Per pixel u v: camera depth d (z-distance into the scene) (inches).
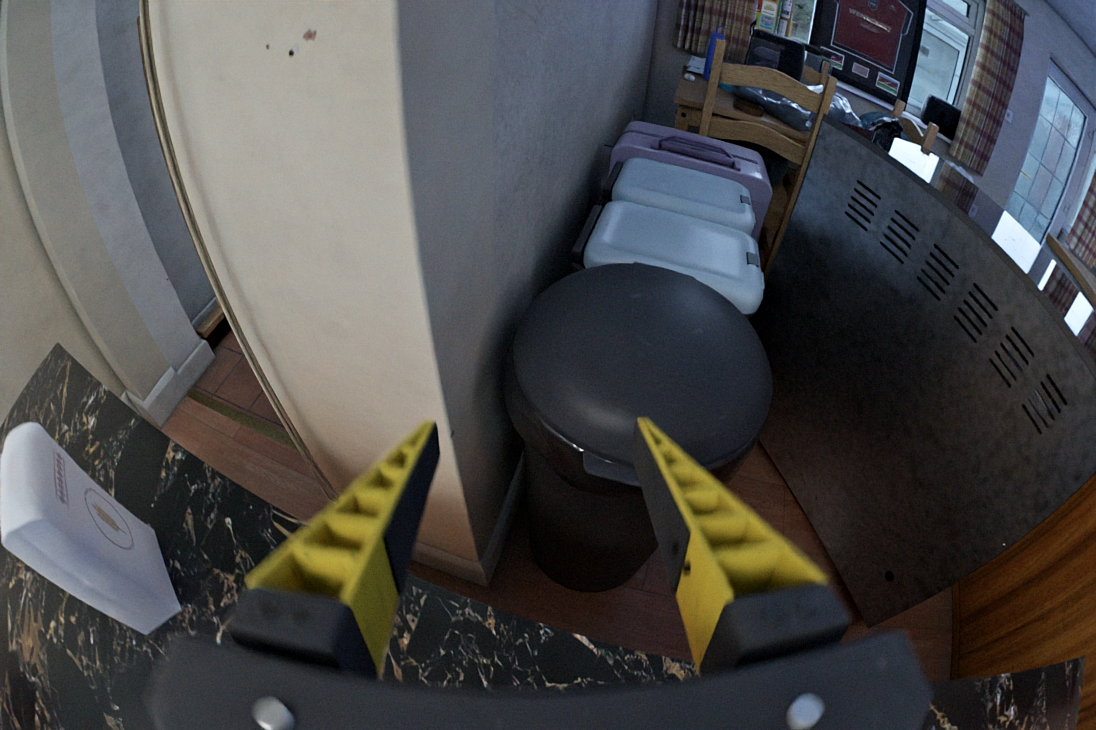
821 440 40.90
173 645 2.08
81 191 26.73
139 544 10.90
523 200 23.88
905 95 66.55
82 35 15.40
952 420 25.39
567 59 28.39
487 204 19.16
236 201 14.87
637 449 6.20
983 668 25.44
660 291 24.30
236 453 47.67
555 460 22.57
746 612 2.89
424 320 16.95
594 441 20.51
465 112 14.33
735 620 2.87
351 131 11.62
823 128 30.25
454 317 19.28
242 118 11.79
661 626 38.83
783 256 40.49
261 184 13.93
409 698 2.14
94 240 31.16
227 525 14.07
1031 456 17.96
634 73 64.10
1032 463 17.86
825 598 2.88
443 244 16.24
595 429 20.43
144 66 28.02
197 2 7.98
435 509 30.90
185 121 12.14
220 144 12.81
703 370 21.09
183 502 14.32
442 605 13.30
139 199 39.99
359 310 17.64
